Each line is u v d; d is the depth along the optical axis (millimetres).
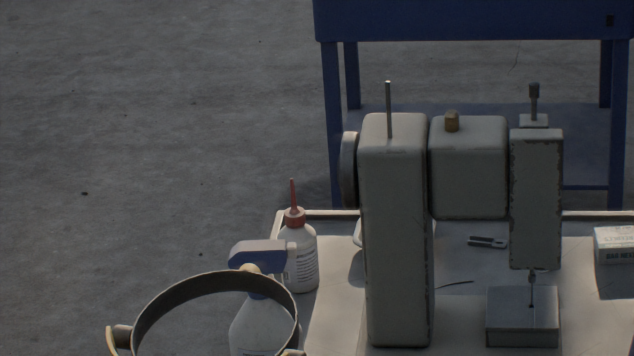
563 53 4270
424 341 1676
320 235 1979
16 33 4788
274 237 1962
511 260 1610
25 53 4626
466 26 2981
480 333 1705
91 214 3649
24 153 3988
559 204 1564
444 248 1922
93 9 4915
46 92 4339
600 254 1844
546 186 1554
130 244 3501
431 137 1574
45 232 3588
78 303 3286
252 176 3754
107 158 3916
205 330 3149
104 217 3630
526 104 3518
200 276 1441
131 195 3720
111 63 4488
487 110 3507
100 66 4475
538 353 1659
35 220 3646
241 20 4704
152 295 3291
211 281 1447
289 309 1409
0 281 3398
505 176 1559
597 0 2905
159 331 3160
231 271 1443
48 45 4667
